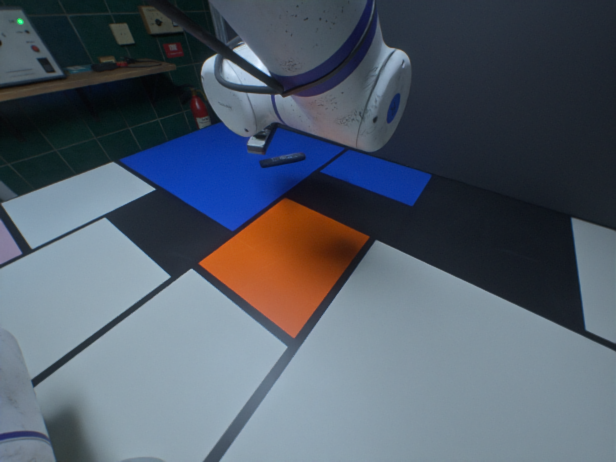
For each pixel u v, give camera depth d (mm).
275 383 412
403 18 699
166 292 540
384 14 720
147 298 529
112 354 445
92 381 413
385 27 737
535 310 510
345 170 932
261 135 583
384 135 262
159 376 419
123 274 575
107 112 1379
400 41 735
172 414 381
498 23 596
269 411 384
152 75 1477
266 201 787
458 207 766
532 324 488
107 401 393
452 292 542
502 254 623
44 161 1258
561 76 586
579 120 611
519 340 465
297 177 894
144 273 578
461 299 529
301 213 742
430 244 649
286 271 583
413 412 383
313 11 133
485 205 773
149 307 514
